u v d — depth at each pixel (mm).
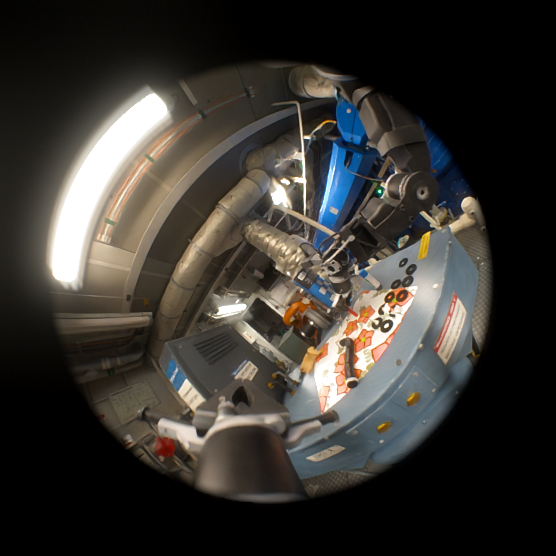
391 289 231
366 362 171
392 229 119
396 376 92
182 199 682
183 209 747
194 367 231
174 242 860
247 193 924
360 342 234
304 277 358
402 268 219
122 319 544
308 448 97
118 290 546
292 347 877
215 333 418
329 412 65
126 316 592
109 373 401
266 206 1575
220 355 330
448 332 67
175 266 1009
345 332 336
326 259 245
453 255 76
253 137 668
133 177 296
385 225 122
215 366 281
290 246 960
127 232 457
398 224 108
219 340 398
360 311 331
